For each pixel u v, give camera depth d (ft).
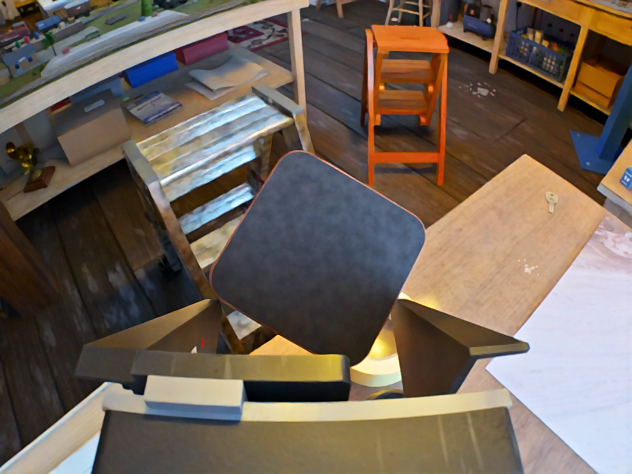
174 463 0.248
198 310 0.522
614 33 5.881
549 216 1.997
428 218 5.809
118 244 5.748
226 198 4.857
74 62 4.339
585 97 7.258
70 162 5.397
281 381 0.288
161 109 6.237
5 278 4.305
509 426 0.270
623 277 1.692
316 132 7.311
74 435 0.645
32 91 4.004
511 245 1.880
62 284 5.258
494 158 6.693
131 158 2.900
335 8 12.189
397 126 7.363
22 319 4.858
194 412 0.281
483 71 8.965
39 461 0.604
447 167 6.549
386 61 6.218
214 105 6.300
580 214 1.999
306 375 0.292
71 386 4.233
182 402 0.270
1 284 4.287
